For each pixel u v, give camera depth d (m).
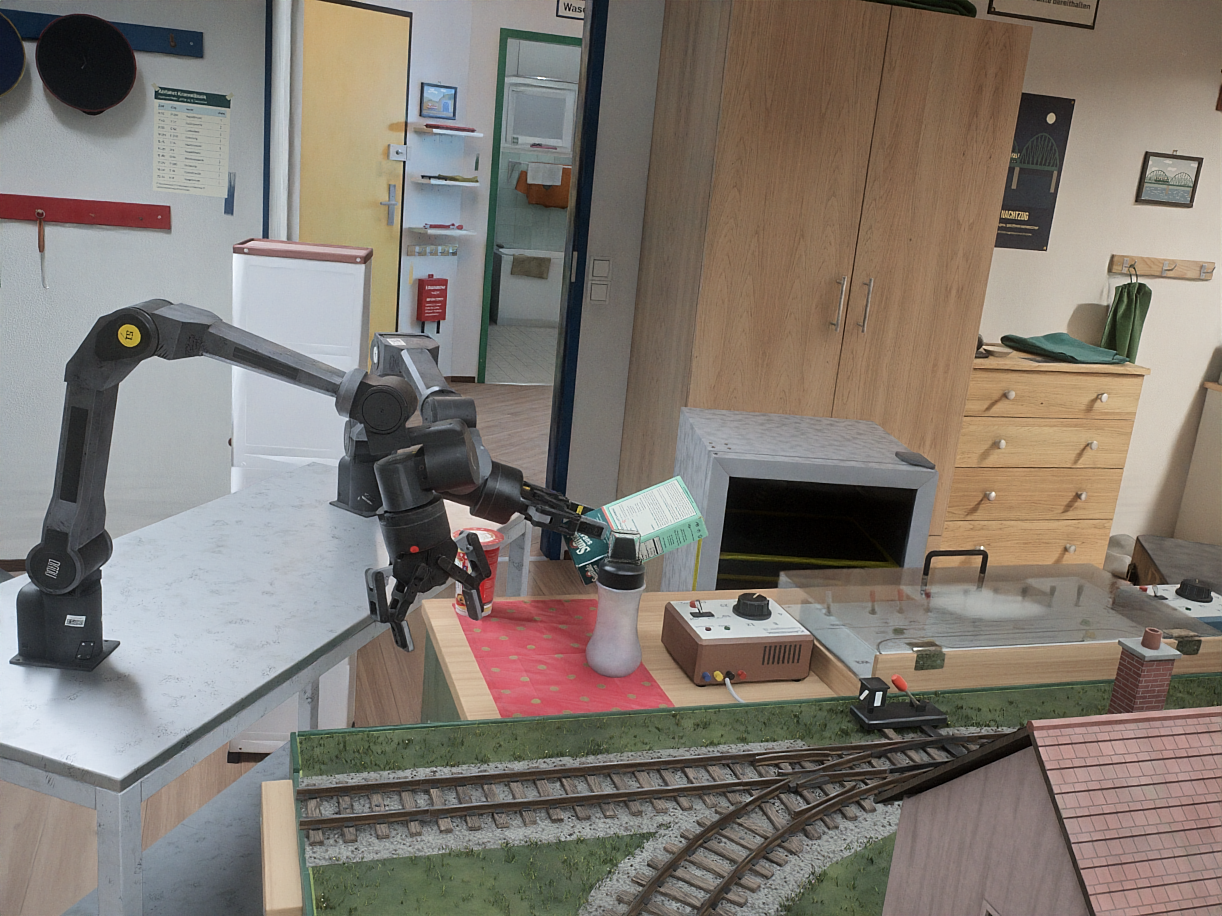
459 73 6.410
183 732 1.195
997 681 1.414
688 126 3.484
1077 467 4.164
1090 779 0.602
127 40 3.173
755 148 3.312
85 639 1.313
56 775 1.131
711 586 2.400
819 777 1.119
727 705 1.270
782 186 3.369
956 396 3.753
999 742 0.635
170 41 3.225
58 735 1.167
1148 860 0.587
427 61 6.229
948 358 3.704
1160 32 4.266
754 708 1.276
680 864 0.976
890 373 3.654
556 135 9.641
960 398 3.760
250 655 1.380
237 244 2.331
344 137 5.924
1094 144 4.313
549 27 6.519
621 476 4.055
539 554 4.150
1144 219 4.474
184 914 1.642
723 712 1.260
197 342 1.216
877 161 3.438
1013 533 4.159
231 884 1.716
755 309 3.452
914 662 1.367
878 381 3.649
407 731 1.156
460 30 6.344
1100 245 4.446
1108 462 4.201
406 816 0.995
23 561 3.558
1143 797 0.606
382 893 0.907
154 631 1.419
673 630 1.487
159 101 3.330
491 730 1.174
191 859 1.764
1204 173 4.499
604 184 3.793
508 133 9.510
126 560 1.631
